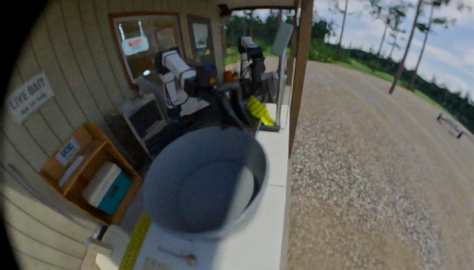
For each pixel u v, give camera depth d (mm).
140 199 1202
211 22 2469
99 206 730
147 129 1214
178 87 1487
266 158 436
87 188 695
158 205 365
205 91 379
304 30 721
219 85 3892
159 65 372
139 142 1152
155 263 325
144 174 1455
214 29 2720
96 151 698
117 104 1078
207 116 788
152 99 1234
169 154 484
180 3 1323
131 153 1363
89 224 709
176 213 456
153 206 331
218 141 604
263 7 2807
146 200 313
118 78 973
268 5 2736
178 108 628
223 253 396
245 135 539
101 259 421
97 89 736
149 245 366
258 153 514
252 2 2443
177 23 1539
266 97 3102
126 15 626
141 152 1294
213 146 617
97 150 709
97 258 410
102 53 616
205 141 588
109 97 932
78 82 472
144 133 1184
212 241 421
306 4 572
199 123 765
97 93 752
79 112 584
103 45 578
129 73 1115
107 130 1007
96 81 688
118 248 533
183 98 1627
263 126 839
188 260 339
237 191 562
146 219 431
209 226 451
